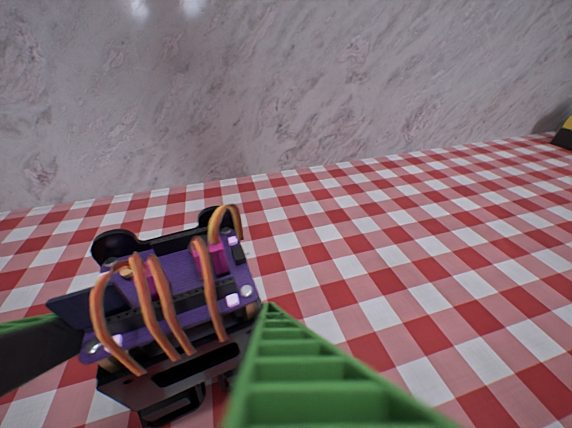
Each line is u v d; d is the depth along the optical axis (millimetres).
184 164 331
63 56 231
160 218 290
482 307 193
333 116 347
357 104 346
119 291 77
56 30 219
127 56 244
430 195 321
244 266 103
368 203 308
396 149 418
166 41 245
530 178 353
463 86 376
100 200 322
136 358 103
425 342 172
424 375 156
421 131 409
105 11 220
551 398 145
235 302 88
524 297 199
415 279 215
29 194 300
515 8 322
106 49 237
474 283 211
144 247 110
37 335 66
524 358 163
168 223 282
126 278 99
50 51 227
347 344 171
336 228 271
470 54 346
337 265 229
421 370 158
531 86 414
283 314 72
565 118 490
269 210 299
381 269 224
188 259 106
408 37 308
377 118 369
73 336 78
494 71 375
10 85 234
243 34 259
